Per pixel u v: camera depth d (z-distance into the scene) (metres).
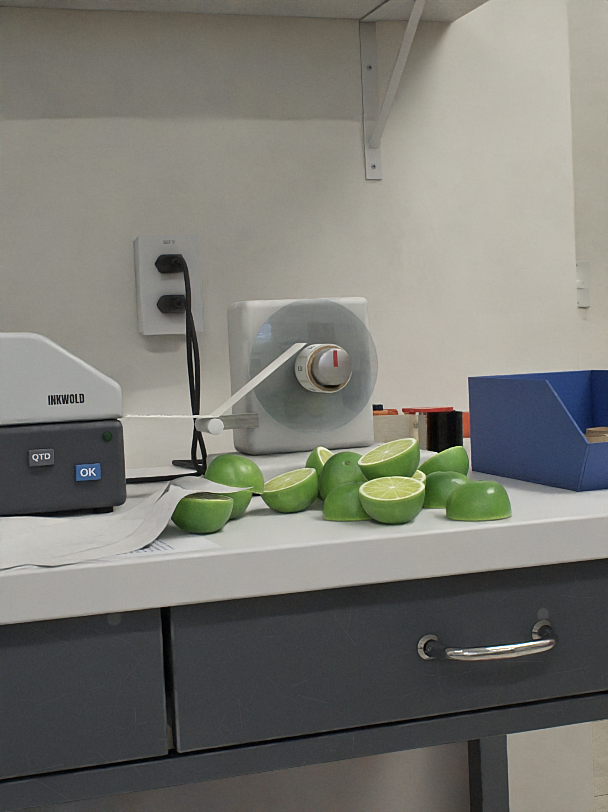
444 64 1.674
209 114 1.580
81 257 1.537
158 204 1.564
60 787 0.925
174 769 0.951
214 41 1.578
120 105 1.545
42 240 1.522
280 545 0.935
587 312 3.280
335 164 1.633
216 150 1.584
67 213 1.530
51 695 0.917
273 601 0.966
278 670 0.969
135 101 1.551
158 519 0.977
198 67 1.573
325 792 1.659
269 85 1.602
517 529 0.992
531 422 1.229
